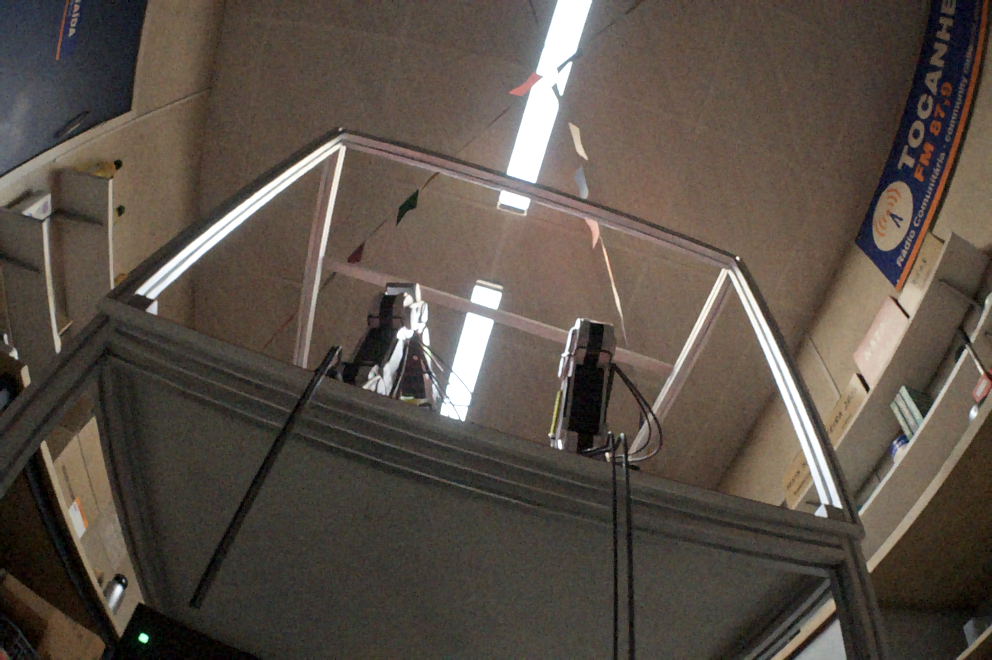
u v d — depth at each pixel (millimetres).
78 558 1174
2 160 1226
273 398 725
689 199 2539
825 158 2344
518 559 877
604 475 775
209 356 746
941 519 921
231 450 835
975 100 1536
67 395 632
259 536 933
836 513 833
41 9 1085
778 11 2045
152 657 581
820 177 2389
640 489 782
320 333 3091
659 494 784
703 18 2127
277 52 2370
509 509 824
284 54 2374
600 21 2198
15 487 1081
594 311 2863
